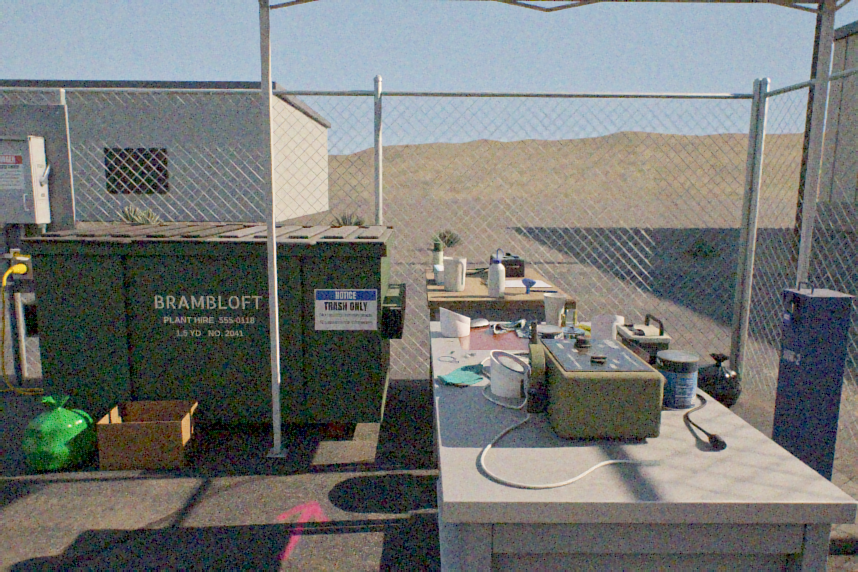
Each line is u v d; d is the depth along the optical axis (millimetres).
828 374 2247
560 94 3770
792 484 1009
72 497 2462
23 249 2862
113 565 2022
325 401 3017
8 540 2160
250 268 2913
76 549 2109
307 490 2532
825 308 2200
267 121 2636
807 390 2256
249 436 3078
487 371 1623
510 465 1071
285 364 2987
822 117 2649
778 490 988
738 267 3954
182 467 2722
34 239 2841
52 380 2991
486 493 972
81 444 2708
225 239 2882
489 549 972
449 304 2661
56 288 2921
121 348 2946
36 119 3647
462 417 1295
